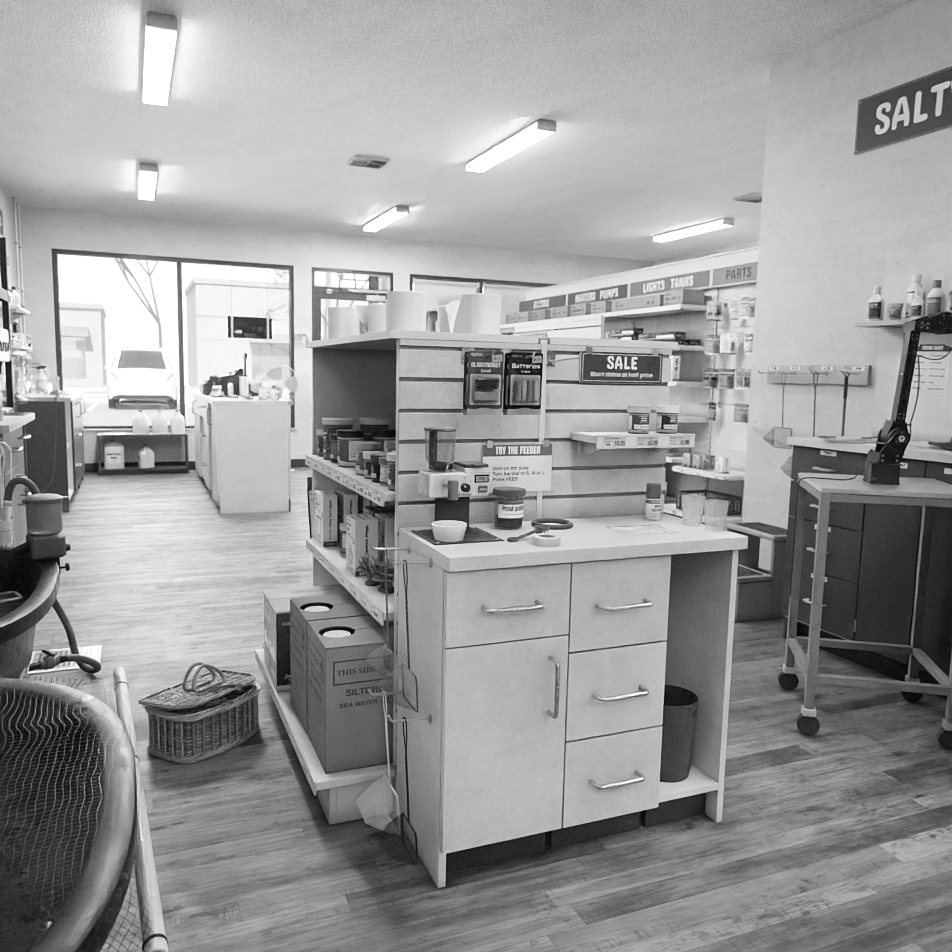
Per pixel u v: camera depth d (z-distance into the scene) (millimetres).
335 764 2072
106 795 1208
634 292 7318
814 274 4014
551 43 3991
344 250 9656
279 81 4596
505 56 4166
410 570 1942
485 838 1833
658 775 2002
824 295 3960
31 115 5318
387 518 2453
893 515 3081
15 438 3618
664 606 1946
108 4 3666
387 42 4022
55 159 6438
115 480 8288
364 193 7423
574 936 1677
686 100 4766
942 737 2568
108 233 8678
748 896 1819
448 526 1906
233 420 6418
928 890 1855
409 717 1982
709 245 9886
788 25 3733
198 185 7243
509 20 3743
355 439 2570
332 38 3988
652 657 1951
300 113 5159
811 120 4004
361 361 2980
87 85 4728
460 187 7104
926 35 3420
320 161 6326
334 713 2054
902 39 3525
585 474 2208
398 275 9943
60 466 6355
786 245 4179
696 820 2129
